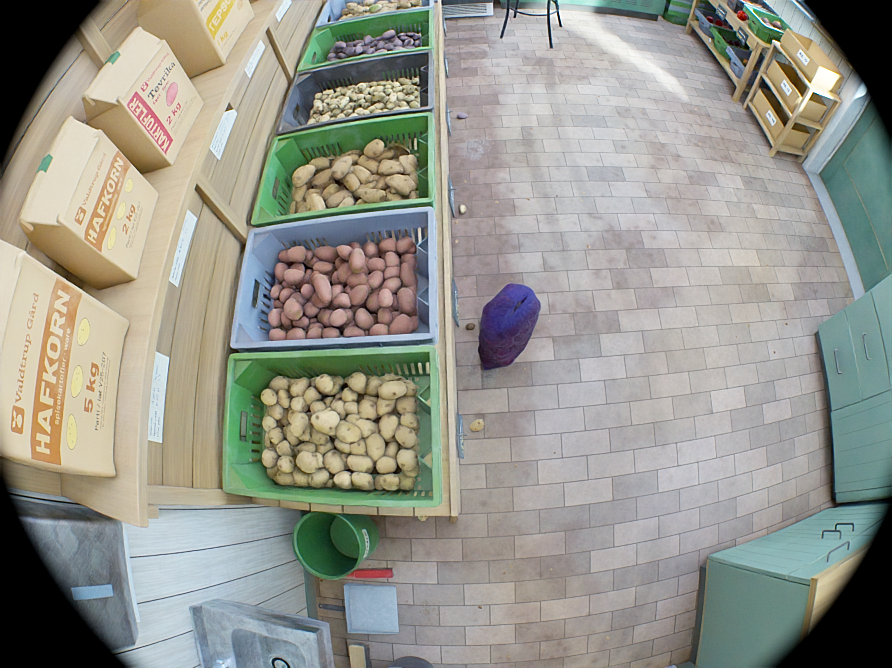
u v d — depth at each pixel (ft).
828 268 6.095
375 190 4.437
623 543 5.064
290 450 3.722
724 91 7.859
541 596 4.920
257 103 4.374
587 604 4.797
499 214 6.950
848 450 4.266
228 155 3.862
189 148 2.161
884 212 4.769
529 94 7.934
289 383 4.001
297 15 5.149
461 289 6.550
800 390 5.429
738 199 6.752
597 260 6.533
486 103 7.907
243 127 4.114
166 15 1.834
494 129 7.628
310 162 4.921
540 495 5.438
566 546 5.148
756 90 6.919
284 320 4.113
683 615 4.491
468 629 4.824
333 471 3.635
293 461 3.616
